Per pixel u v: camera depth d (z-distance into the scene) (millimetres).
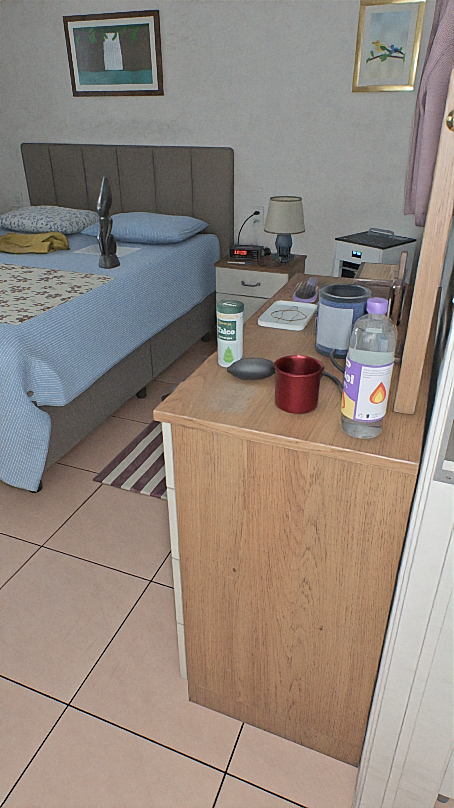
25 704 1352
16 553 1814
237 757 1239
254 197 3146
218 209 3194
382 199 2896
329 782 1193
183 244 2919
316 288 1606
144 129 3207
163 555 1803
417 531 746
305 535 961
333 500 902
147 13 2894
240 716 1301
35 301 2023
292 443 868
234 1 2738
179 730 1293
